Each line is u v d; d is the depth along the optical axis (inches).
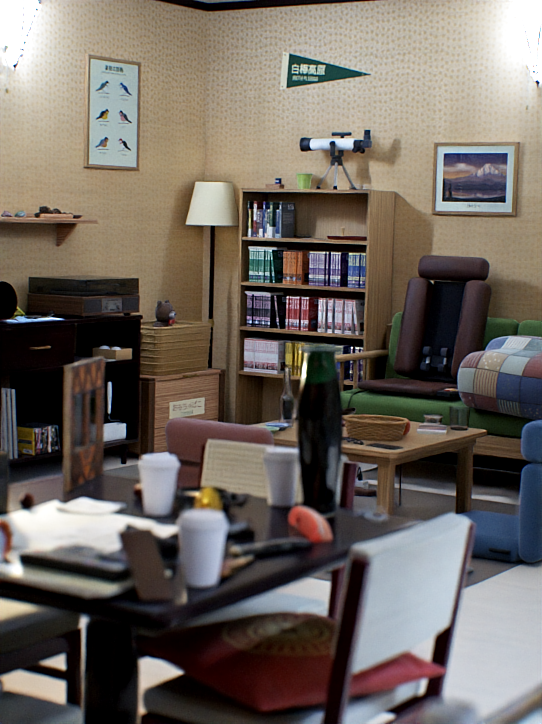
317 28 310.79
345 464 144.89
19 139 280.28
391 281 304.26
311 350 128.51
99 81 296.99
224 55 324.35
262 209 310.73
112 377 292.41
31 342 263.22
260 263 311.53
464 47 292.42
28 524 124.28
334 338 312.76
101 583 102.51
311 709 111.31
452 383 281.83
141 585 101.28
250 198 314.46
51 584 102.63
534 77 283.46
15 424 262.52
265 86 318.94
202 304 332.11
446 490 270.46
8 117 277.44
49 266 289.71
